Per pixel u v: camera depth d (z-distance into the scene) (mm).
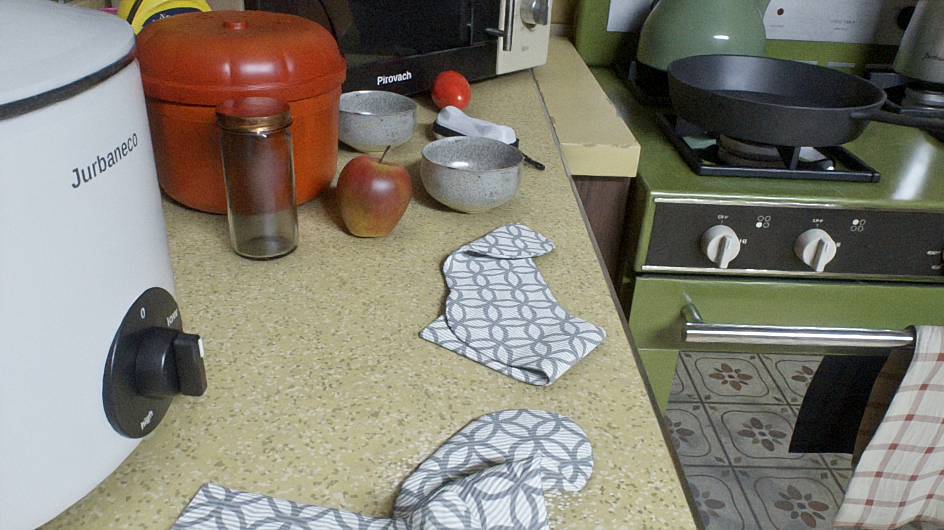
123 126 310
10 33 278
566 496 355
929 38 1148
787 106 802
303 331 470
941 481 927
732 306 877
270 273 533
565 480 347
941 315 890
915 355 829
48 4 329
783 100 996
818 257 818
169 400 372
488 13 965
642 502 356
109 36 315
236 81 543
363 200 561
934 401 862
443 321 483
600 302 521
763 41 1120
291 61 560
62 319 286
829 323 892
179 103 552
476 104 943
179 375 346
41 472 296
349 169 568
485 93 991
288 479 357
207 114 552
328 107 609
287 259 553
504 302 503
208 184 586
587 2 1264
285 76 558
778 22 1284
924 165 935
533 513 328
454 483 338
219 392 412
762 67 1024
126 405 328
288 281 524
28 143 256
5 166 250
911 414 873
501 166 676
